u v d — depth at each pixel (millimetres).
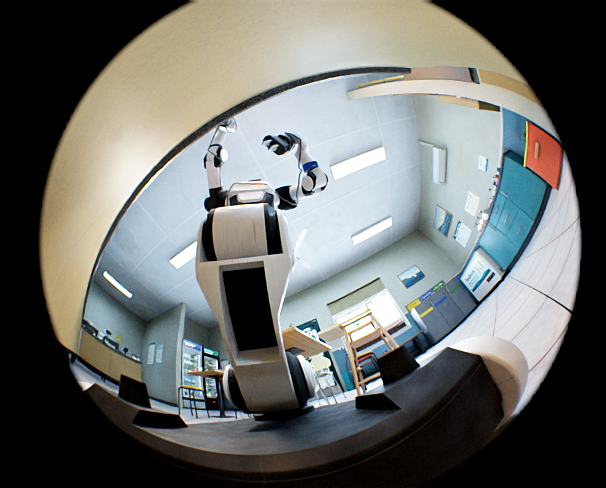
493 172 1457
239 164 2390
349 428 76
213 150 752
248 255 310
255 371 231
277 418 297
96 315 1720
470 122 1366
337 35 105
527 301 224
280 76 266
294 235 3615
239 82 199
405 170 3327
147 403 60
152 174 387
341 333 1582
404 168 3286
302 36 97
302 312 4437
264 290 306
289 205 975
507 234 1351
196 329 4466
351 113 2298
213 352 3920
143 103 68
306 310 4440
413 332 2984
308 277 4652
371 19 52
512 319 276
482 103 502
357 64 299
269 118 2068
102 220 222
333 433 74
